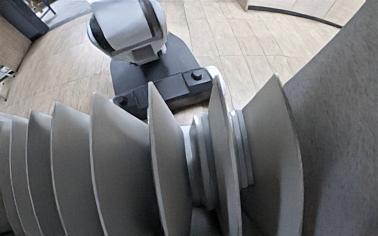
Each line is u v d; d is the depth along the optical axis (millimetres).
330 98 188
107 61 979
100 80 938
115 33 277
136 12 253
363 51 98
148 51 568
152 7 267
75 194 228
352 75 132
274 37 988
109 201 205
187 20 1055
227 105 855
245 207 456
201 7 1107
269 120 266
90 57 1006
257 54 942
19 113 931
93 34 269
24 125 260
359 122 134
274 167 258
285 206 208
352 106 144
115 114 287
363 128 127
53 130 210
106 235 163
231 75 902
